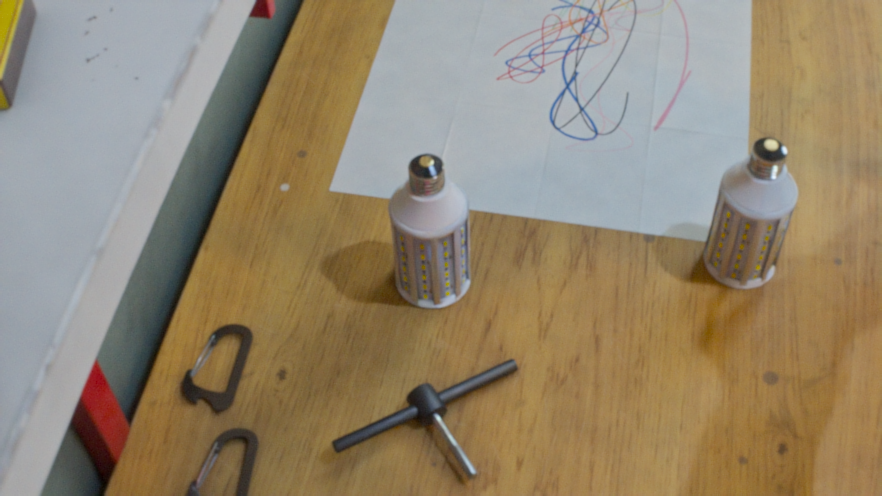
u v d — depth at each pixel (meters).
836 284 0.909
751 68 1.066
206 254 0.943
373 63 1.079
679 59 1.074
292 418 0.846
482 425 0.839
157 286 0.919
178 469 0.821
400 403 0.852
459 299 0.909
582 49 1.084
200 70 0.409
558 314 0.898
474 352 0.878
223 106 1.016
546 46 1.088
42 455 0.322
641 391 0.853
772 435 0.826
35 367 0.320
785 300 0.901
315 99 1.051
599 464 0.817
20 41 0.396
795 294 0.904
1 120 0.382
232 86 1.032
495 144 1.010
